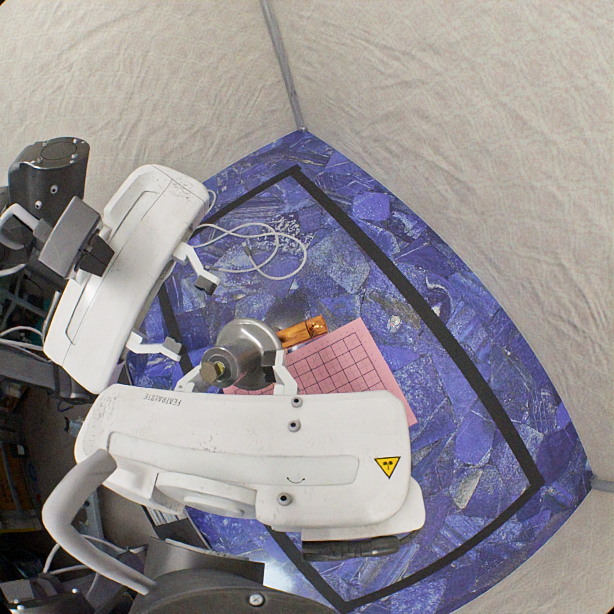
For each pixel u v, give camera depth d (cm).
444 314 46.8
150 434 11.7
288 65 53.0
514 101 17.7
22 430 144.9
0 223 7.5
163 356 54.3
